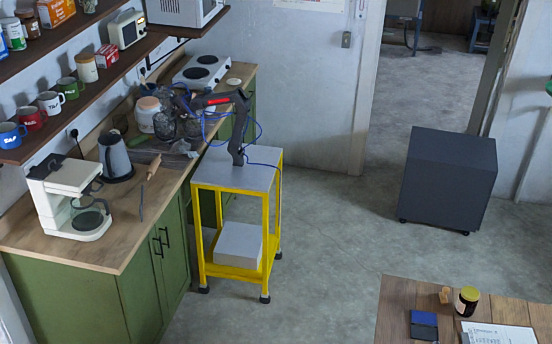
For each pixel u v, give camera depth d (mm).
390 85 5646
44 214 2249
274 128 4217
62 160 2246
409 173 3527
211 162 2849
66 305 2446
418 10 5989
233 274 3098
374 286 3310
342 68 3776
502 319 2169
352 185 4172
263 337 2983
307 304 3183
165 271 2744
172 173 2728
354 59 3714
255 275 3073
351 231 3728
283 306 3167
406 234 3712
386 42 6589
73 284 2334
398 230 3745
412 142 3601
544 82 3483
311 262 3471
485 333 2104
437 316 2176
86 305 2406
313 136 4170
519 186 3938
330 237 3673
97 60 2654
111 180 2631
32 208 2476
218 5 3433
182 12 3173
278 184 3105
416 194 3608
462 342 2065
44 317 2556
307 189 4119
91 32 2750
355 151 4142
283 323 3065
